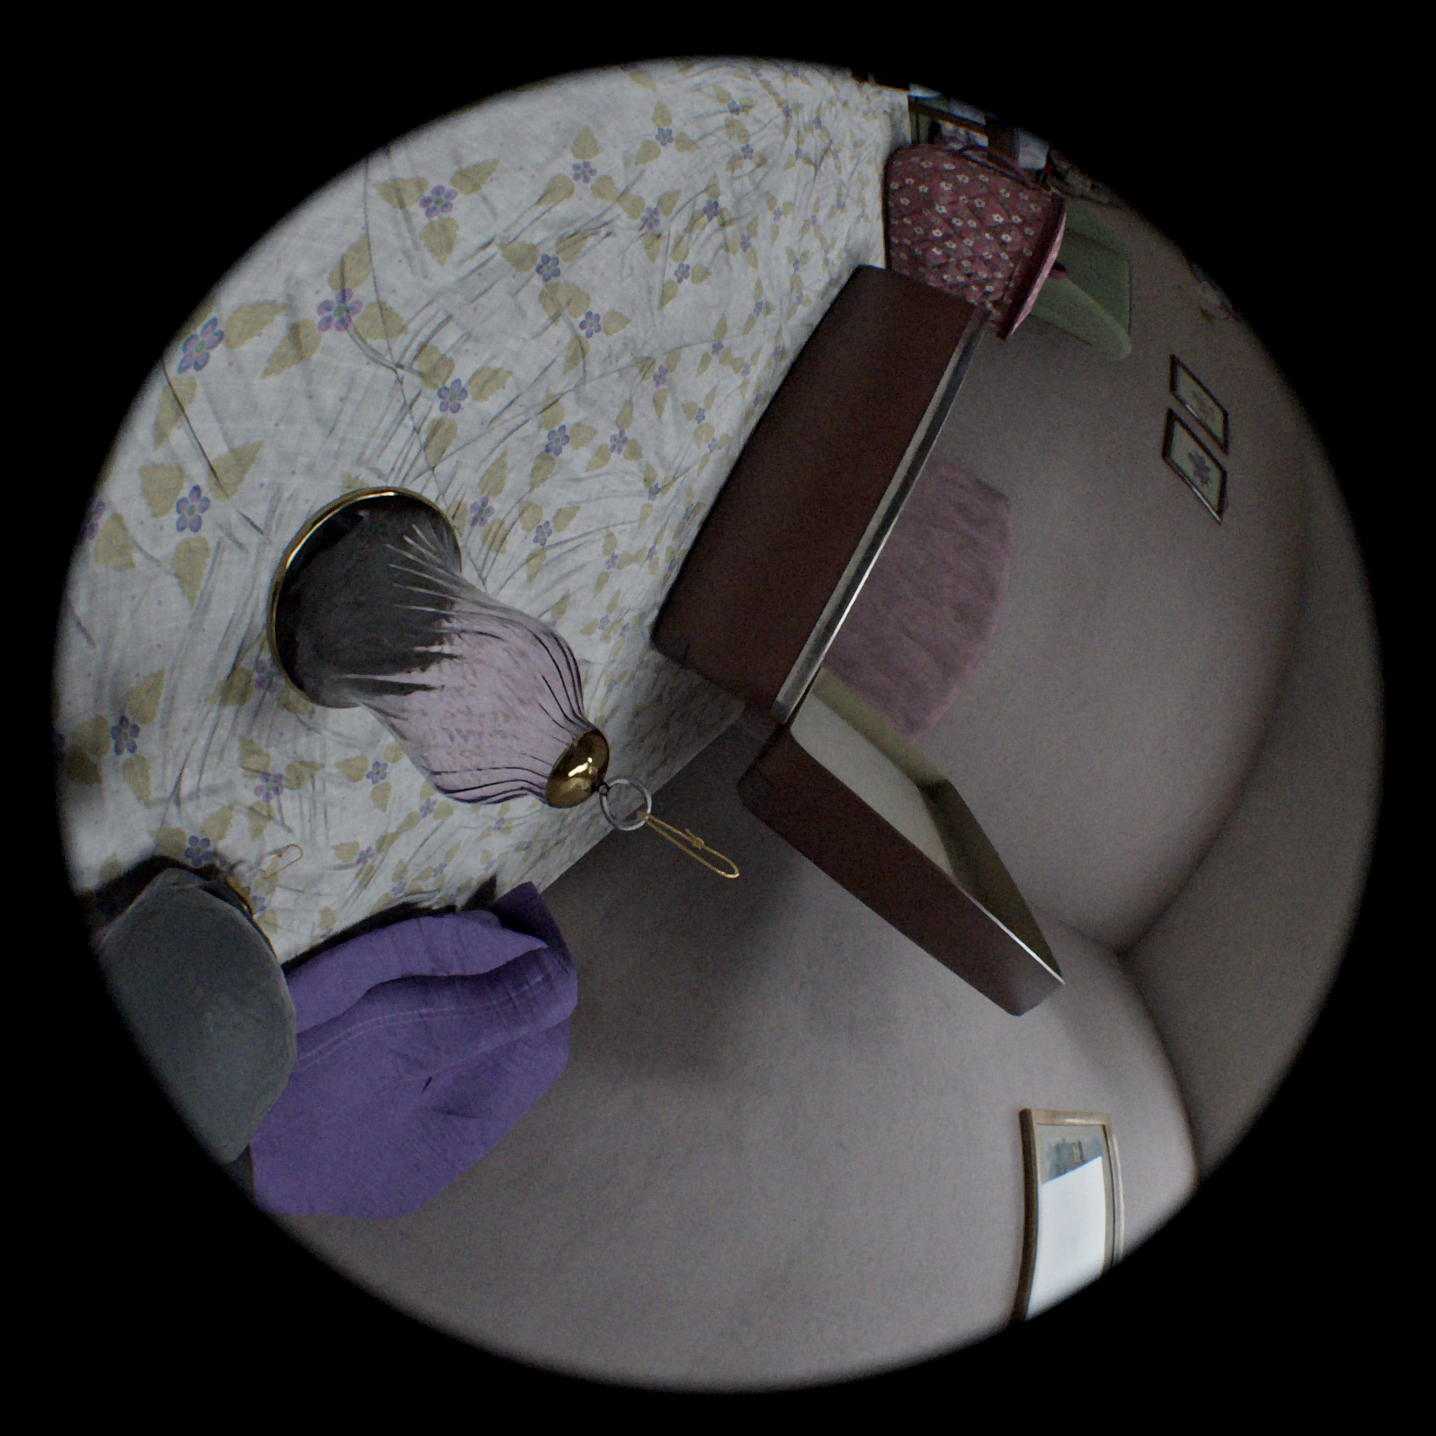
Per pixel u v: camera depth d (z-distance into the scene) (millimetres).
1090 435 626
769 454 237
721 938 491
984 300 179
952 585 841
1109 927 921
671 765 613
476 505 106
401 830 143
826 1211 183
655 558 237
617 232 62
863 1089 337
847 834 279
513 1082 183
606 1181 177
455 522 102
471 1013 149
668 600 291
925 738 1021
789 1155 244
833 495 232
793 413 224
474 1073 169
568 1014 185
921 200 89
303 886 92
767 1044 368
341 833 108
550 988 185
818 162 58
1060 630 828
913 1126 292
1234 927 428
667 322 115
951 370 181
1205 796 702
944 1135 279
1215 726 651
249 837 66
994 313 189
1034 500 762
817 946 545
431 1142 115
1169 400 417
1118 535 687
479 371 73
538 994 179
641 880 523
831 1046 388
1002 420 722
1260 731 537
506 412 91
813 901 638
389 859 140
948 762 1015
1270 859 366
